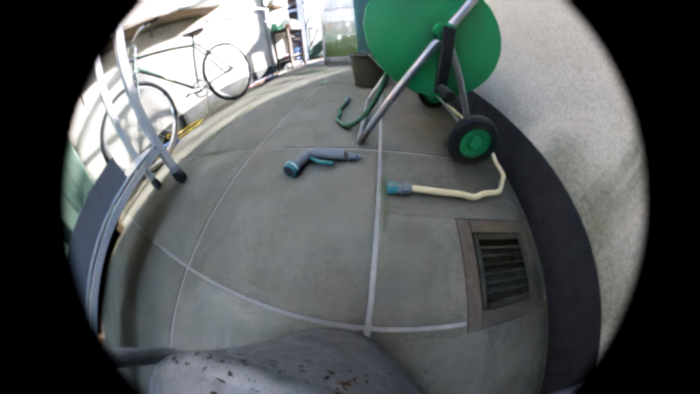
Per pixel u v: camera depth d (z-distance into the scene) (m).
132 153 0.258
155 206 0.389
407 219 0.343
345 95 0.859
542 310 0.160
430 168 0.441
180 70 0.640
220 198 0.401
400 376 0.084
